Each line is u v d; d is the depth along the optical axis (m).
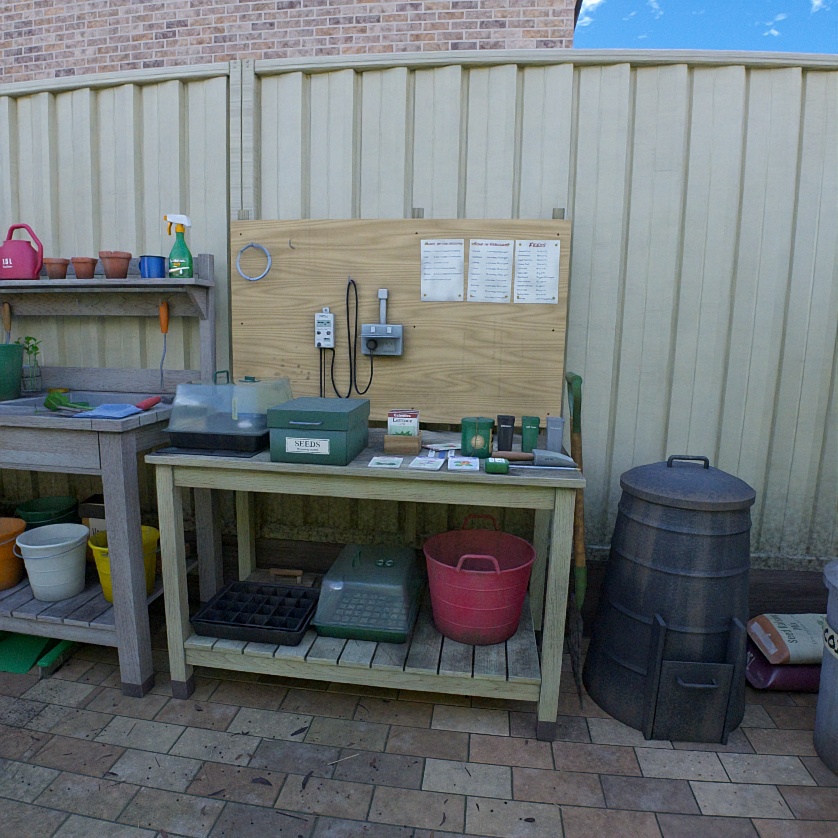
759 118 1.799
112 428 1.524
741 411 1.956
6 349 1.819
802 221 1.834
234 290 2.035
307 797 1.340
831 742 1.408
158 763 1.422
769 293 1.872
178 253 1.913
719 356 1.922
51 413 1.578
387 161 1.968
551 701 1.530
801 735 1.557
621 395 2.006
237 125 1.990
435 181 1.963
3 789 1.294
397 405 2.026
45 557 1.705
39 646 1.920
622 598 1.656
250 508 2.126
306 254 1.982
